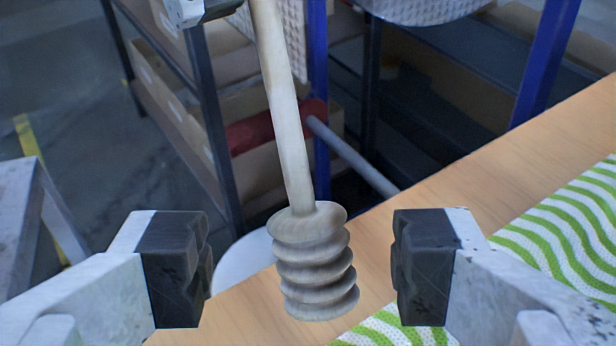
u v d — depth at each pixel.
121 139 1.750
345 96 1.583
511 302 0.076
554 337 0.064
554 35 0.495
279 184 1.313
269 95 0.114
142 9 1.228
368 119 1.279
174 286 0.089
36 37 2.352
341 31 1.096
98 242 1.414
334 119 1.289
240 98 1.367
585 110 0.377
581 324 0.066
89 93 1.974
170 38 1.097
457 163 0.341
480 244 0.086
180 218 0.096
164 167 1.632
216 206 1.296
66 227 0.724
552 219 0.300
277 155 1.245
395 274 0.101
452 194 0.320
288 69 0.113
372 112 1.271
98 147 1.724
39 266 1.360
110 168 1.641
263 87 1.390
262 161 1.227
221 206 1.276
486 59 1.073
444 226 0.092
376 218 0.309
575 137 0.355
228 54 1.047
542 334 0.065
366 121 1.289
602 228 0.293
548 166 0.335
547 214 0.303
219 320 0.262
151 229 0.092
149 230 0.092
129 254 0.085
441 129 1.334
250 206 1.271
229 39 1.040
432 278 0.088
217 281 0.938
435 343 0.246
